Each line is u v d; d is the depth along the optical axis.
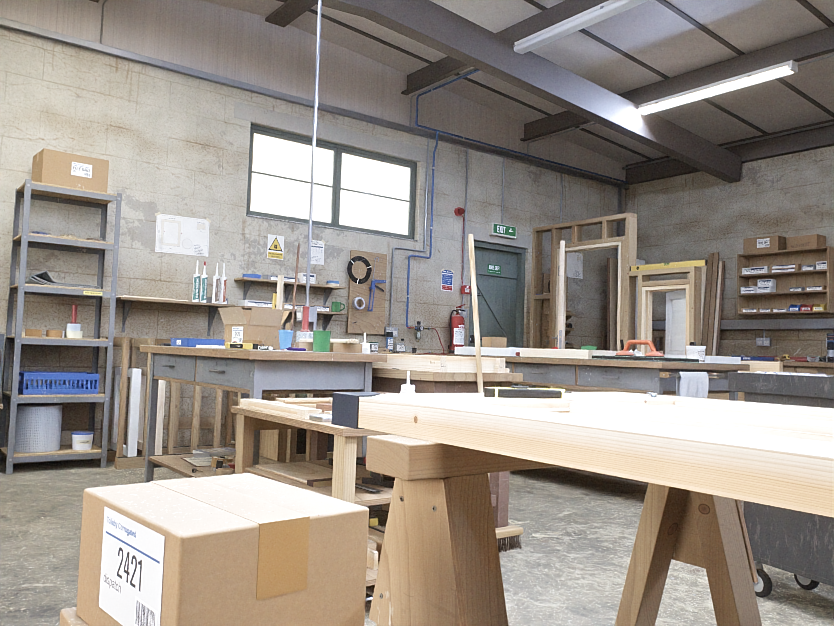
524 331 8.063
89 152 5.341
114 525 0.638
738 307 7.671
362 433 2.294
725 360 4.557
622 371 4.368
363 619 0.655
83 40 5.288
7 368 4.984
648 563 1.350
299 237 6.372
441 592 0.905
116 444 5.233
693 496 1.287
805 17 5.472
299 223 6.362
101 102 5.400
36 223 5.117
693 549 1.354
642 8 5.562
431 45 5.430
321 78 6.546
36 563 2.807
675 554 1.383
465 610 0.883
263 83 6.200
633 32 5.932
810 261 7.318
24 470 4.783
